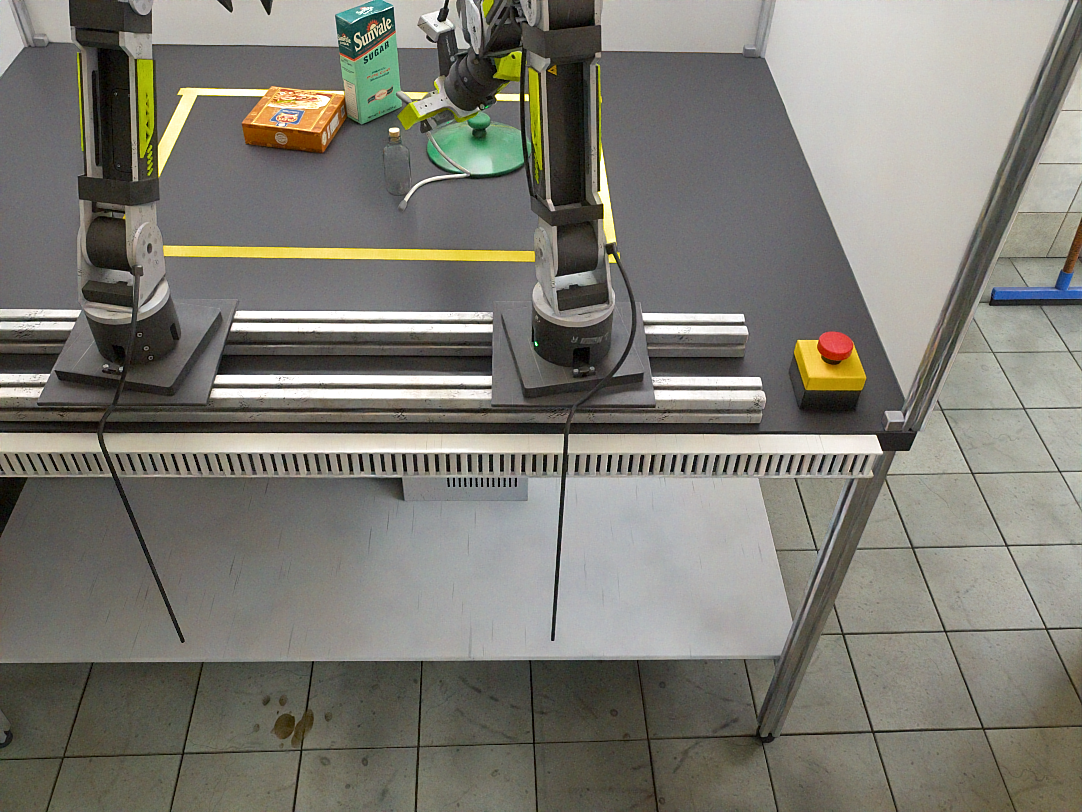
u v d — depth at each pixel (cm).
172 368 112.5
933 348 108.2
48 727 171.6
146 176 106.3
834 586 140.3
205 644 158.0
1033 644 188.6
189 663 181.1
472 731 173.1
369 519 176.9
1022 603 195.2
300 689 177.9
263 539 173.2
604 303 111.2
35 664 180.1
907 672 183.5
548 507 179.9
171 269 135.6
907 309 120.2
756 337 128.4
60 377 112.5
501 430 115.3
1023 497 214.9
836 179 146.0
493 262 138.6
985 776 169.5
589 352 113.6
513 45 119.5
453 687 179.0
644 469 115.9
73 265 135.7
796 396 120.2
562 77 103.0
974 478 219.2
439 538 174.3
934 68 112.8
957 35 107.1
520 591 166.7
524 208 148.4
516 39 118.8
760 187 154.2
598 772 168.2
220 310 120.1
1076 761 171.9
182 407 114.1
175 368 112.5
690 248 142.2
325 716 174.2
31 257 136.7
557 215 105.2
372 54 158.7
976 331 254.9
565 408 115.5
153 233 109.1
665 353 124.6
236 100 169.8
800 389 118.6
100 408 113.9
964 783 168.5
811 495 213.8
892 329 124.8
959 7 106.7
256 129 157.4
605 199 150.7
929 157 114.1
